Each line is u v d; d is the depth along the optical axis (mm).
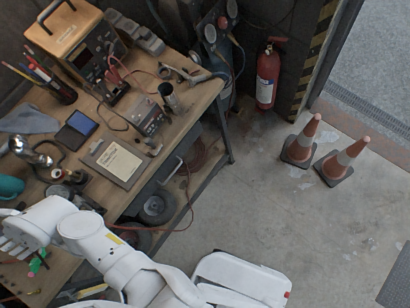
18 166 706
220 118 956
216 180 1509
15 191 669
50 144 719
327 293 1383
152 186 802
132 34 756
